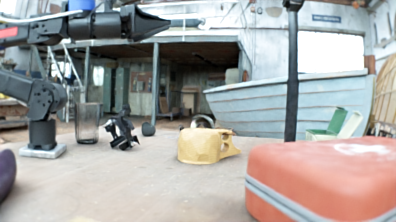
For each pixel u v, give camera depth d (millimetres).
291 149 269
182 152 527
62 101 500
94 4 500
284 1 641
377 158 204
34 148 478
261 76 12132
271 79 1772
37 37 461
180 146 530
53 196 295
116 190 347
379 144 278
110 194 330
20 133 4582
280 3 11748
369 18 10533
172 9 13165
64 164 442
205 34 6538
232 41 6410
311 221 173
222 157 557
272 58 11967
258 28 11981
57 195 301
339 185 159
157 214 283
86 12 481
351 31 10867
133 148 628
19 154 452
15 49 7252
